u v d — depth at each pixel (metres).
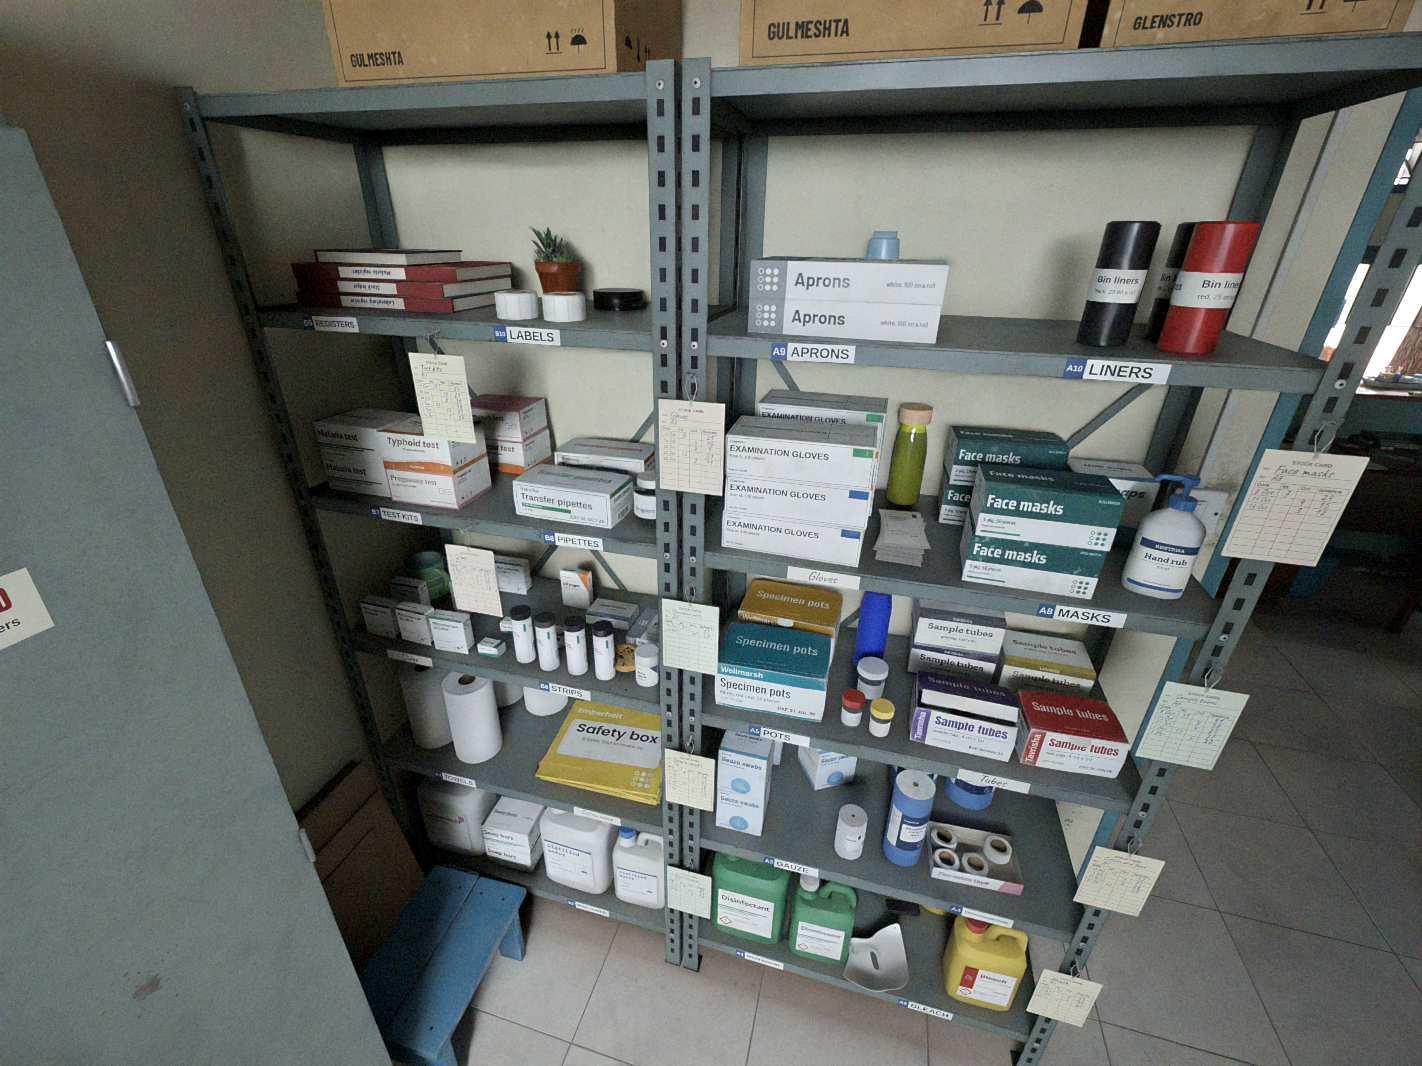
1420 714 2.520
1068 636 1.390
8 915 0.569
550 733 1.682
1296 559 0.814
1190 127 0.984
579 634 1.298
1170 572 0.936
